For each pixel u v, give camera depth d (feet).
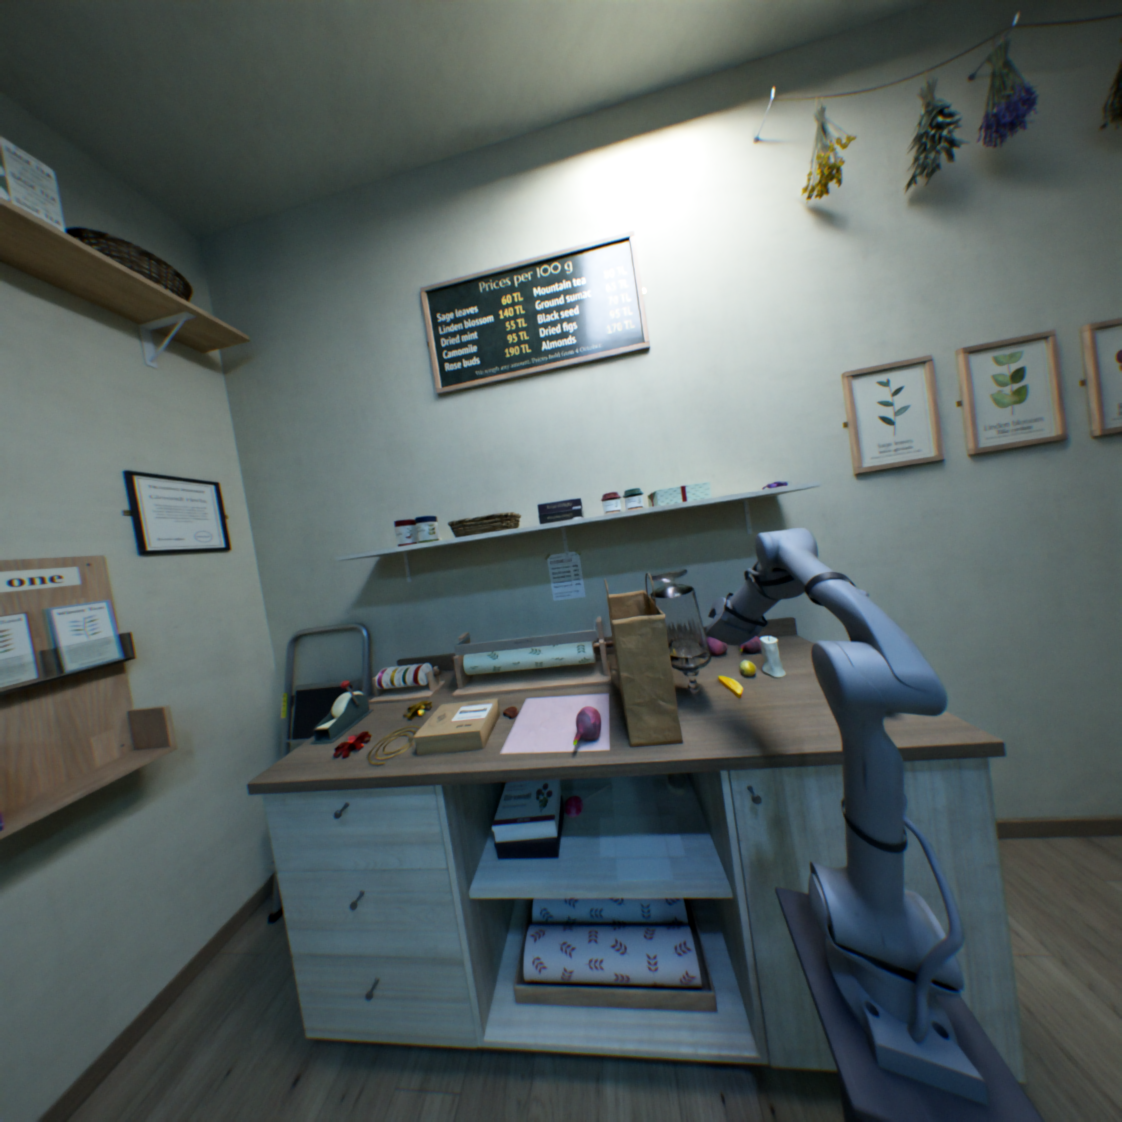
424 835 2.197
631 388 3.555
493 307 3.677
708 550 3.531
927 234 3.144
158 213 3.741
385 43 2.813
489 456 3.790
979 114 3.048
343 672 4.159
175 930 3.047
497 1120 2.091
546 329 3.614
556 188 3.558
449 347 3.762
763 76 3.258
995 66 2.763
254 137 3.282
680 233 3.421
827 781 1.859
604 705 2.579
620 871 2.286
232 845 3.562
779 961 1.939
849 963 1.089
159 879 2.995
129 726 2.931
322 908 2.326
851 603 0.914
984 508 3.188
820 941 1.206
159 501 3.365
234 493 4.102
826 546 3.381
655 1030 2.151
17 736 2.386
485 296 3.683
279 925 3.470
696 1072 2.159
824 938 1.213
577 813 2.805
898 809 0.873
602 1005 2.284
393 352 3.879
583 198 3.527
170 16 2.526
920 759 1.718
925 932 0.944
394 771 2.153
